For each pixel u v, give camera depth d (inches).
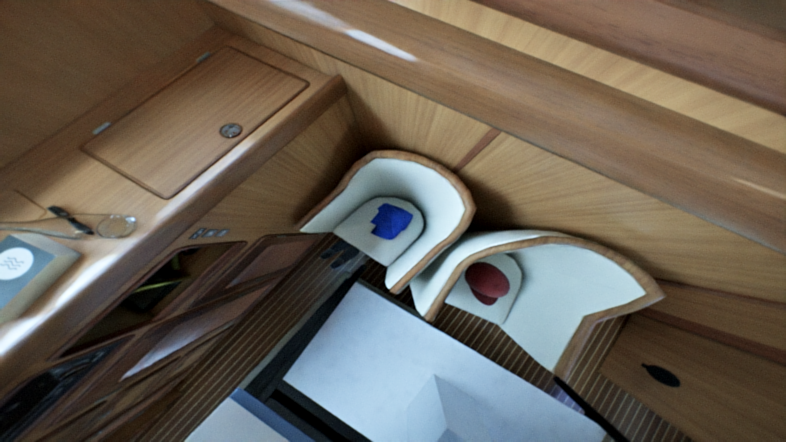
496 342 40.97
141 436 37.36
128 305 18.05
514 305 28.51
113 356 16.92
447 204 20.03
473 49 2.22
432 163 17.76
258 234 21.41
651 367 34.11
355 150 25.16
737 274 13.05
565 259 20.71
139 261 11.95
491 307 27.87
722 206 2.31
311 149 17.97
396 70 2.84
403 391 31.26
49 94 12.56
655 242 14.24
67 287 11.33
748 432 24.52
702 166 2.07
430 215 28.88
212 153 13.28
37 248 10.93
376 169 20.42
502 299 28.07
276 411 9.61
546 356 20.70
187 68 14.92
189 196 11.88
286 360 12.74
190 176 12.90
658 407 31.00
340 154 22.86
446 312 42.29
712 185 2.17
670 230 12.25
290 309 42.44
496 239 18.88
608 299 18.58
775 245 2.49
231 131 14.08
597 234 17.45
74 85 13.03
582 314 20.44
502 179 16.64
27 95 12.02
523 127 2.68
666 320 35.73
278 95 14.35
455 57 2.33
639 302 16.58
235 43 15.48
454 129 13.47
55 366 13.05
